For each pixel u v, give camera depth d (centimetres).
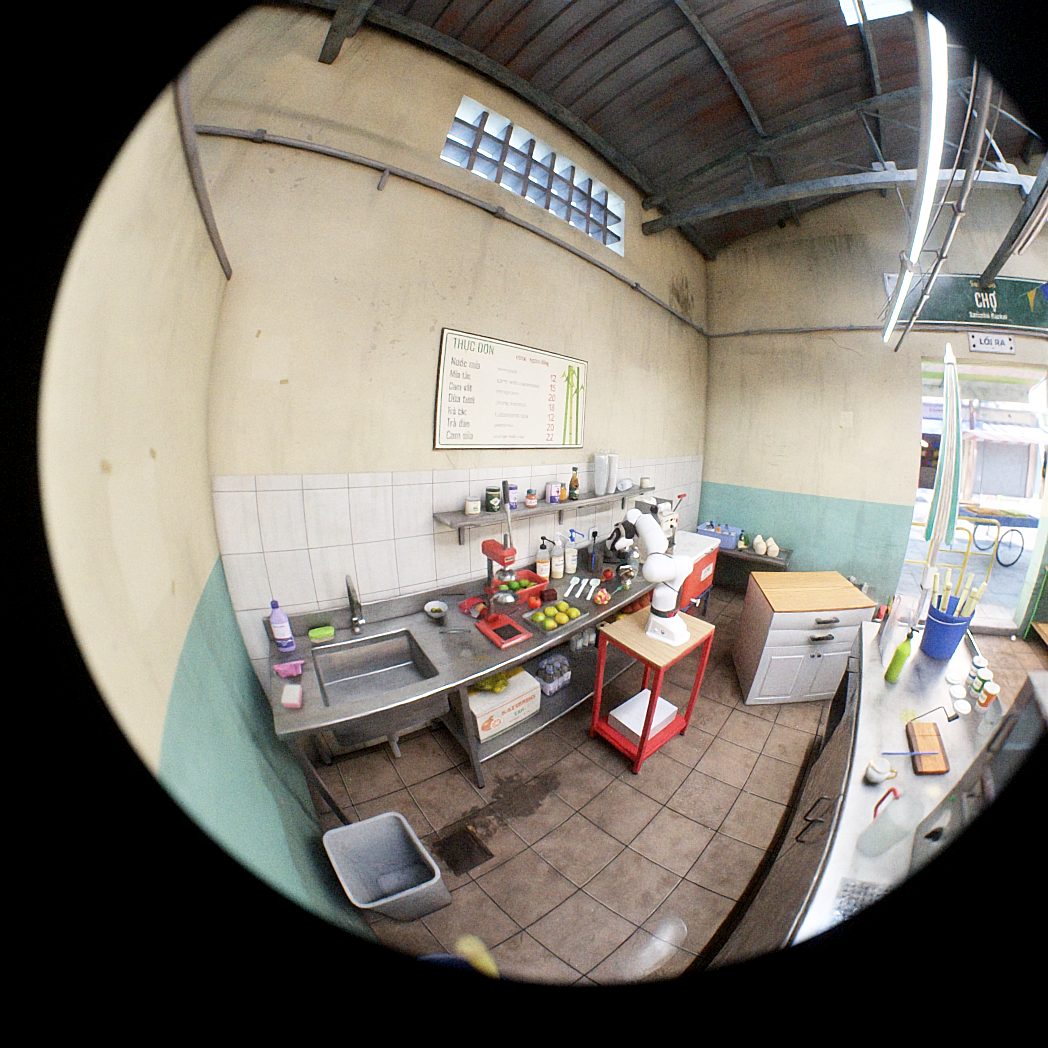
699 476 370.3
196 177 23.7
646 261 267.1
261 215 72.7
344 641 100.9
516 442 178.7
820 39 78.7
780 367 313.6
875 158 170.4
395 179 111.9
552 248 188.4
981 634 136.2
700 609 301.6
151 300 25.0
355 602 95.2
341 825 54.2
